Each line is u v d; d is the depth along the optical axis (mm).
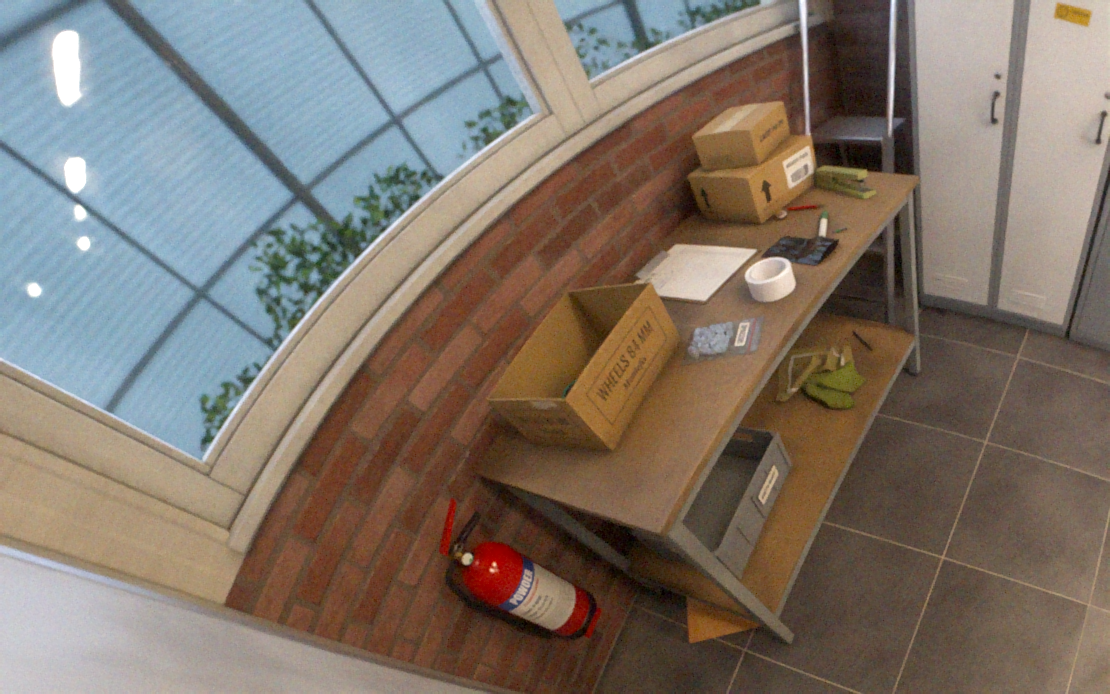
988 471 1645
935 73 963
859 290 1696
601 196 777
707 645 1464
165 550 242
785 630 1378
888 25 1046
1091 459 1665
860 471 1649
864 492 1622
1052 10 715
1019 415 1724
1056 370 1800
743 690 1421
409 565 693
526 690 1118
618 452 744
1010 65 893
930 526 1581
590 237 814
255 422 337
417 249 483
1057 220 1355
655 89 697
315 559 488
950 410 1730
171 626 169
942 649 1458
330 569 521
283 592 438
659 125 794
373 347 464
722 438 794
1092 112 962
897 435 1695
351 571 565
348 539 545
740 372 791
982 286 1734
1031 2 708
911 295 1410
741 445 1341
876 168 1665
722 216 965
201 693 154
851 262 962
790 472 1395
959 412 1727
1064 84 907
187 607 203
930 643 1464
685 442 745
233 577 348
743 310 849
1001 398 1750
